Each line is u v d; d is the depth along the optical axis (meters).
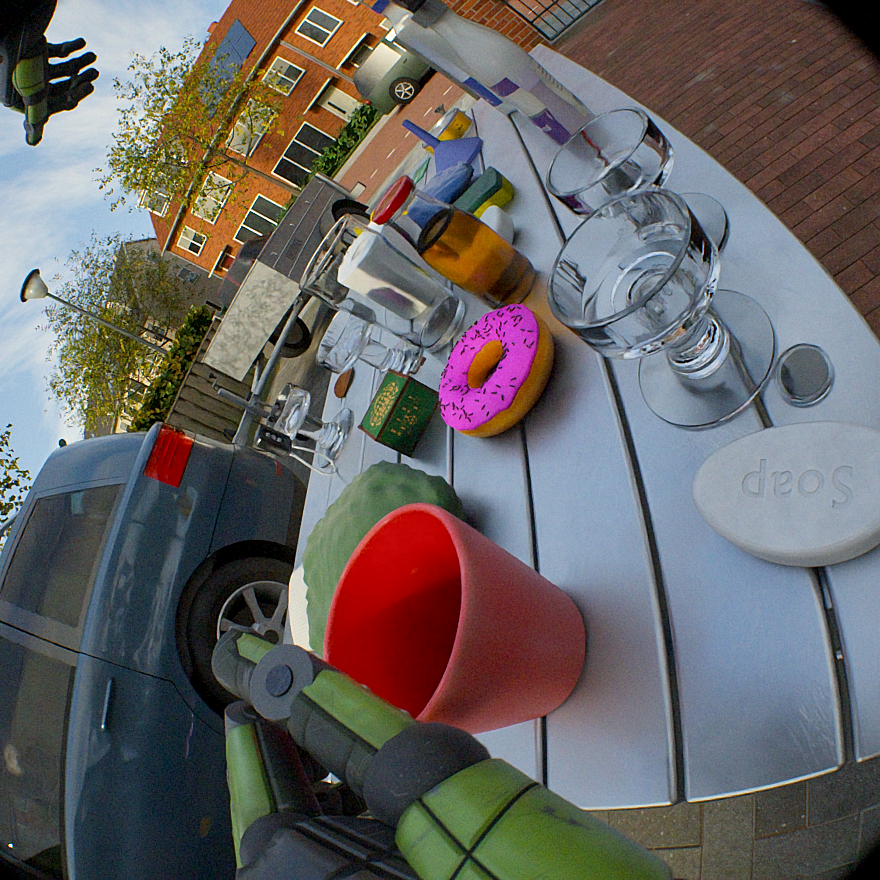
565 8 3.264
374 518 0.339
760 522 0.148
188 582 1.536
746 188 0.227
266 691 0.083
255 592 1.696
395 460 0.460
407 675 0.236
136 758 1.064
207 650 1.418
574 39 2.617
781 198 0.915
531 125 0.544
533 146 0.508
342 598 0.237
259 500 1.823
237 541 1.678
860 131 0.682
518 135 0.574
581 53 2.392
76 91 0.220
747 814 0.519
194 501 1.640
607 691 0.196
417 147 4.963
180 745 1.176
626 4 2.177
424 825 0.051
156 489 1.572
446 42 2.752
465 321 0.459
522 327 0.315
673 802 0.143
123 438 1.678
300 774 0.078
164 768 1.099
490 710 0.170
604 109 0.406
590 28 2.475
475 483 0.345
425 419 0.433
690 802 0.137
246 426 2.917
